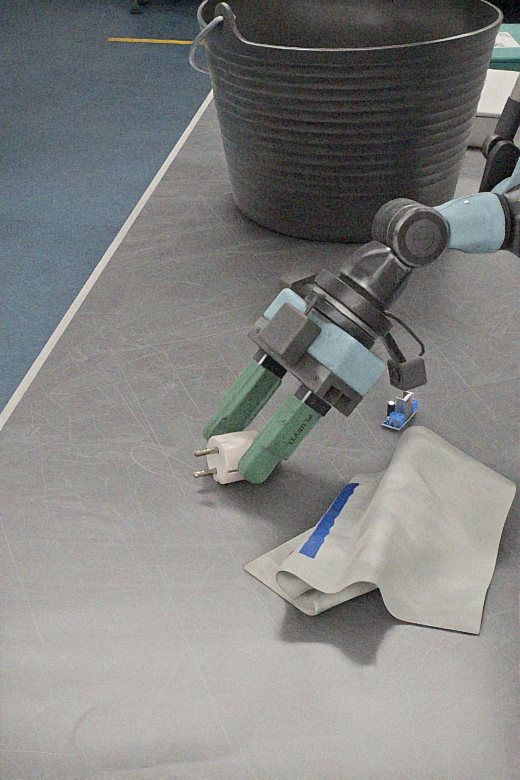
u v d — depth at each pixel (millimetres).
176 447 986
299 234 1334
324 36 1485
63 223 3551
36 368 1106
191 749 710
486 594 829
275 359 923
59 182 3835
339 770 696
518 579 843
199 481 945
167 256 1308
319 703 742
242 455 917
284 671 765
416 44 1193
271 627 801
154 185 1500
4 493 931
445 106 1261
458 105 1276
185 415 1029
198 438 998
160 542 879
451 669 767
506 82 1689
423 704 741
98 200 3705
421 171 1296
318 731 722
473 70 1265
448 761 702
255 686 754
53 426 1014
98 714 734
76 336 1151
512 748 710
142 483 943
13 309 3072
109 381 1078
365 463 966
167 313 1192
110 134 4233
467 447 986
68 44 5253
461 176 1514
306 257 1306
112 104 4526
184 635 794
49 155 4049
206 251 1319
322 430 1008
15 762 702
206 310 1197
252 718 731
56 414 1030
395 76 1207
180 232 1364
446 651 781
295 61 1201
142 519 903
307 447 986
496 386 1070
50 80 4792
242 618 808
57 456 975
